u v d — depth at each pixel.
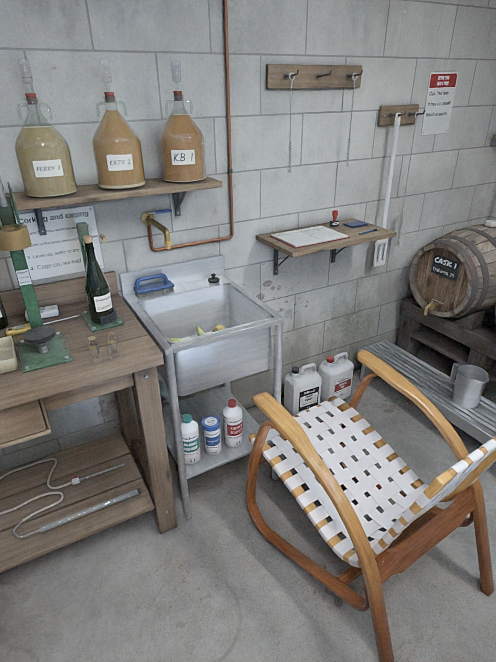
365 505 1.637
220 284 2.057
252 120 1.921
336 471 1.726
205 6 1.651
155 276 1.932
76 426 2.137
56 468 2.003
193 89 1.753
